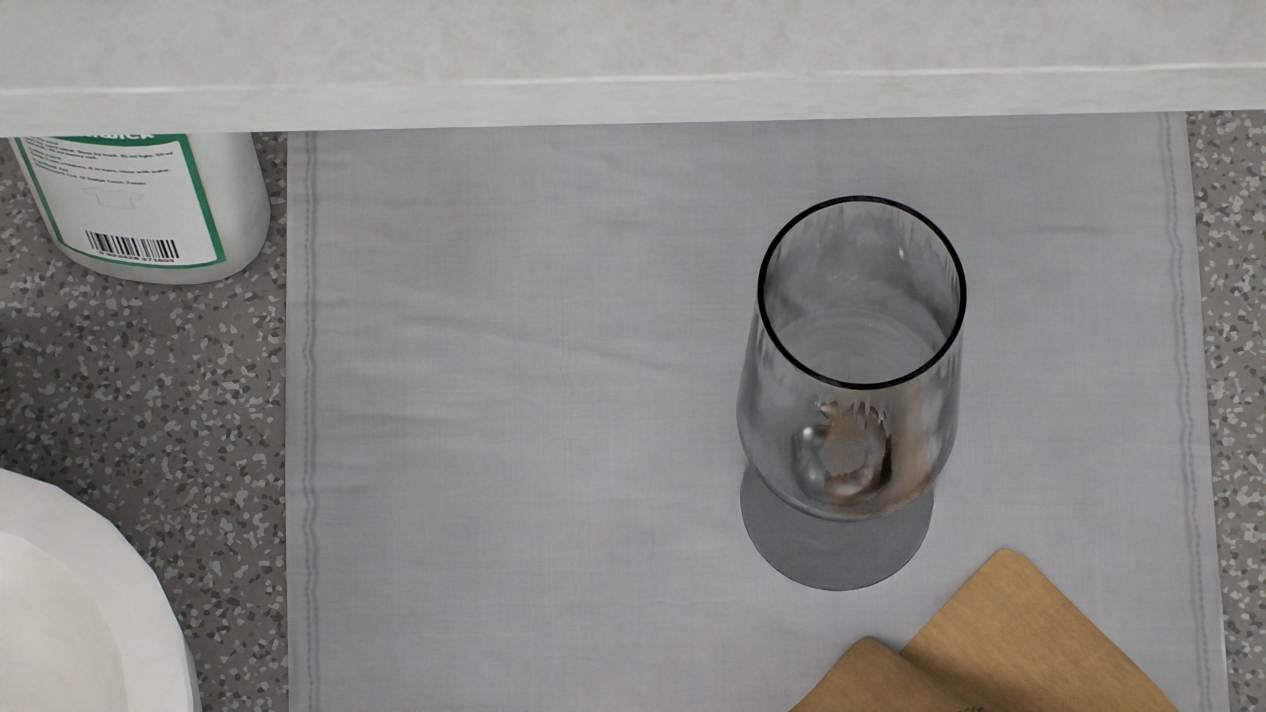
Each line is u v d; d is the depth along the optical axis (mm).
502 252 1186
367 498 1152
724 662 1128
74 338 1177
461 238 1188
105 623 929
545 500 1151
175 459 1159
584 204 1193
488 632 1133
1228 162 1196
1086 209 1189
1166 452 1154
